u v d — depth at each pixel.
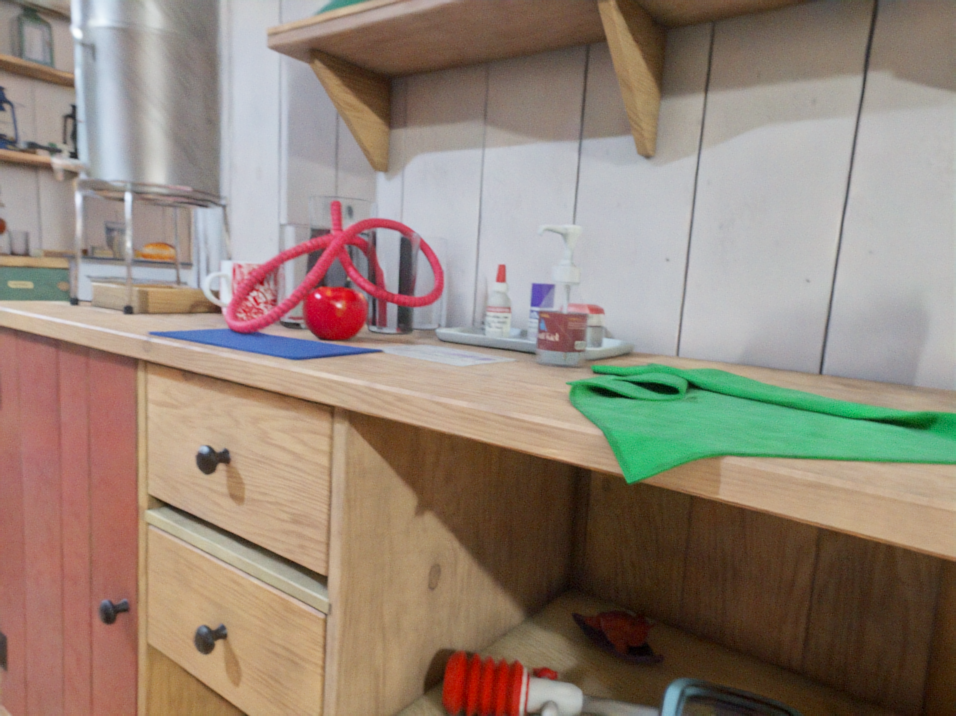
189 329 0.874
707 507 0.892
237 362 0.661
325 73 1.065
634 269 0.937
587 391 0.544
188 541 0.780
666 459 0.388
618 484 0.967
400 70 1.125
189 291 1.115
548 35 0.924
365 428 0.621
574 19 0.863
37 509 1.036
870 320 0.773
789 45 0.802
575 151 0.978
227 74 1.467
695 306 0.891
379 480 0.646
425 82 1.137
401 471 0.671
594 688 0.781
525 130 1.026
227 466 0.721
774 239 0.827
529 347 0.829
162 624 0.831
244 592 0.719
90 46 1.001
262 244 1.443
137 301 1.050
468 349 0.840
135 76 1.001
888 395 0.660
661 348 0.923
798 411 0.528
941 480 0.361
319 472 0.629
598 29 0.892
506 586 0.872
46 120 2.835
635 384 0.570
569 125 0.981
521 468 0.864
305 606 0.660
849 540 0.794
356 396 0.562
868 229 0.767
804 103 0.797
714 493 0.386
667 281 0.910
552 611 0.952
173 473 0.789
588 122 0.962
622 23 0.779
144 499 0.835
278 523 0.674
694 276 0.889
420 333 1.015
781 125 0.813
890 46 0.743
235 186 1.484
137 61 0.999
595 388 0.553
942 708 0.755
